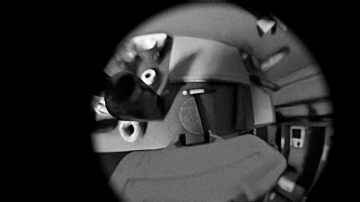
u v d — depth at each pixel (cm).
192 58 21.4
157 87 20.1
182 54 20.0
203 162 5.7
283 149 47.0
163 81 20.8
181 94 23.2
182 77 20.5
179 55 19.7
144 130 18.5
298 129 42.9
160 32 15.4
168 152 6.2
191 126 21.6
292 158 56.5
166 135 21.4
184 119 21.0
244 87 33.4
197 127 22.2
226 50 27.2
